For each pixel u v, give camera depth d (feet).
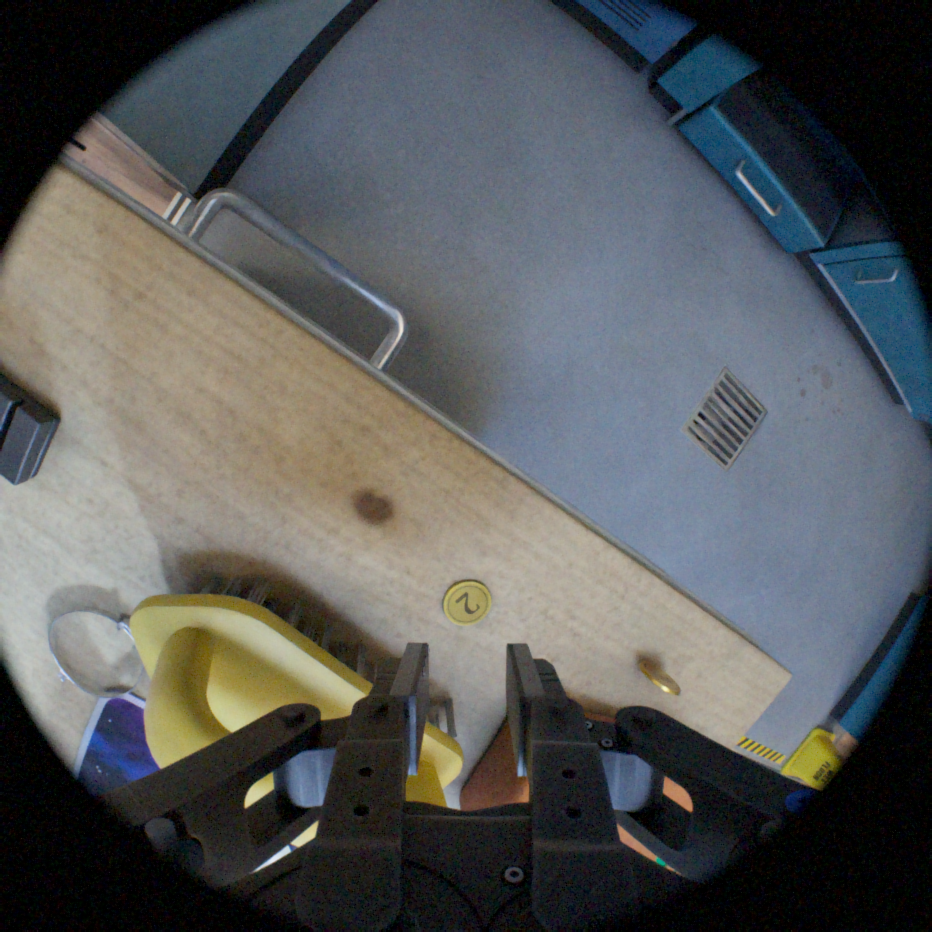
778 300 3.921
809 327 4.045
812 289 3.964
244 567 0.629
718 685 0.846
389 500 0.644
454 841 0.192
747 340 3.949
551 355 3.664
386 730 0.286
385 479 0.636
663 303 3.732
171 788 0.209
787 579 4.692
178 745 0.392
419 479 0.645
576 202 3.427
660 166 3.469
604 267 3.579
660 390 3.901
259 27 2.015
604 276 3.595
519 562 0.702
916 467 4.800
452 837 0.195
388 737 0.277
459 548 0.679
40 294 0.502
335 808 0.190
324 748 0.286
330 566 0.650
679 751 0.250
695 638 0.804
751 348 3.975
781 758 5.538
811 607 4.884
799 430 4.277
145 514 0.589
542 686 0.354
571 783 0.208
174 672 0.445
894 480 4.740
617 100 3.292
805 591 4.798
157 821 0.180
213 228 3.032
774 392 4.123
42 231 0.484
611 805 0.190
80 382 0.537
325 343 0.610
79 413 0.545
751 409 4.116
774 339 4.000
